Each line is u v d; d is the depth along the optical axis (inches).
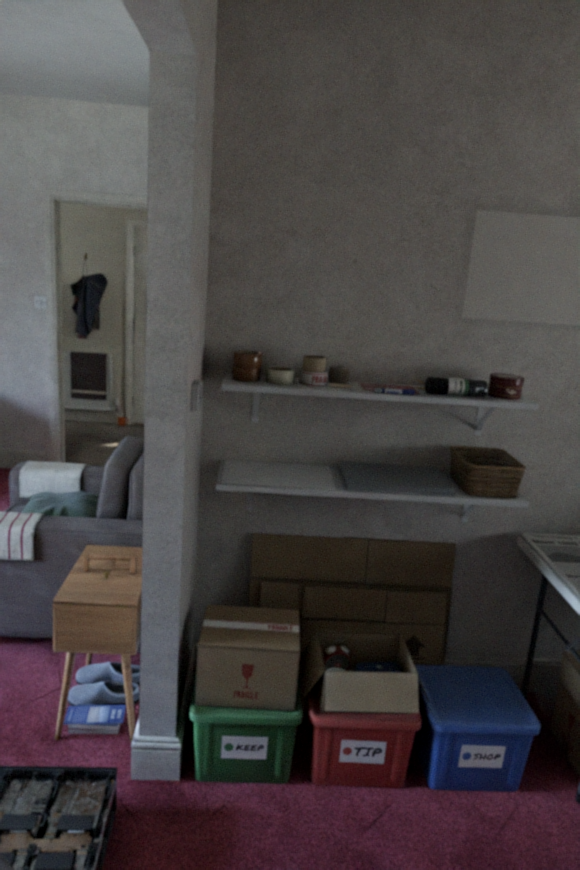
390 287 92.93
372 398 88.15
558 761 95.50
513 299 93.99
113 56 131.35
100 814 73.81
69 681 91.16
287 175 88.59
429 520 102.47
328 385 91.46
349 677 83.94
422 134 87.86
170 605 80.73
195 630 106.03
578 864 79.13
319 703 87.27
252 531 101.90
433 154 88.56
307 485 89.65
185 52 64.36
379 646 94.22
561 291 93.94
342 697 83.17
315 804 84.66
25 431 196.95
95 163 178.33
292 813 83.04
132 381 255.53
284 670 83.51
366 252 91.56
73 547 105.50
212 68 81.39
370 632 93.60
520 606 106.97
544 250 92.36
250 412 96.94
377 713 86.19
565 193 90.48
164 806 82.69
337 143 87.77
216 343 94.12
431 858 78.30
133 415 259.89
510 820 84.59
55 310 187.62
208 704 84.79
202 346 90.47
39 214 181.21
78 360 248.69
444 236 91.38
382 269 92.24
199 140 71.36
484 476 89.72
